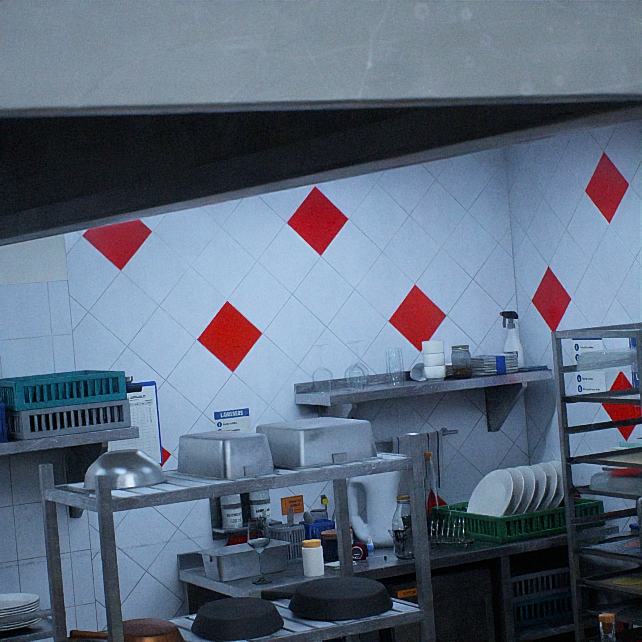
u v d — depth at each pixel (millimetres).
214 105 592
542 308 6925
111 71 573
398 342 6811
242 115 1166
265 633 4148
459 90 640
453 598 6205
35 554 6079
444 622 6185
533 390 7033
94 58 571
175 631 4080
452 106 858
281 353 6561
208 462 4216
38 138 1566
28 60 560
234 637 4122
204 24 590
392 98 626
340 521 4693
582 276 6662
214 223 6436
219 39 593
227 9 594
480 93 644
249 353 6496
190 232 6388
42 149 1559
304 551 5955
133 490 4081
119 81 575
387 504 6445
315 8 611
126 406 5815
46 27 563
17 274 6066
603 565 6147
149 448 6279
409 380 6817
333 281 6675
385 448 6774
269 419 6532
